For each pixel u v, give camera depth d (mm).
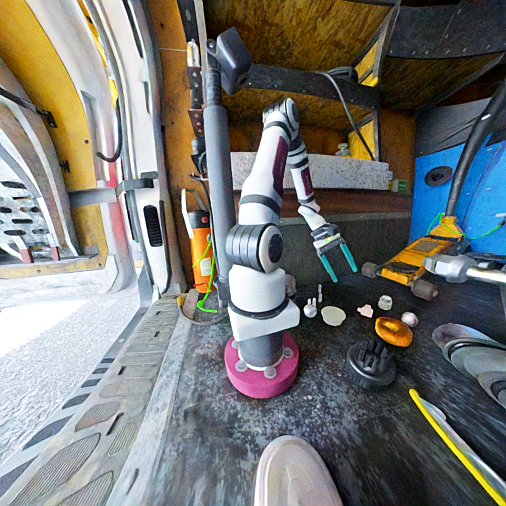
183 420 217
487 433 188
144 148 543
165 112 606
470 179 663
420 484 154
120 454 183
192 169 693
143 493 155
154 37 565
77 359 830
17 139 405
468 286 490
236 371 274
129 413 224
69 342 967
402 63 524
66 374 740
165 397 253
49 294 615
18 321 1249
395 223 715
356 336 370
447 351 245
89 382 347
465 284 504
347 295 566
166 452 178
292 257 643
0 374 798
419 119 800
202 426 209
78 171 534
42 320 1230
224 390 274
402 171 906
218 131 273
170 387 275
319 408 223
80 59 472
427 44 509
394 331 326
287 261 643
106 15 405
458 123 676
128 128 498
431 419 187
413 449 170
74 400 309
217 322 476
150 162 565
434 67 560
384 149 842
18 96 427
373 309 462
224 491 150
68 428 214
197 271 663
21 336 1056
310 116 639
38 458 199
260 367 275
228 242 249
